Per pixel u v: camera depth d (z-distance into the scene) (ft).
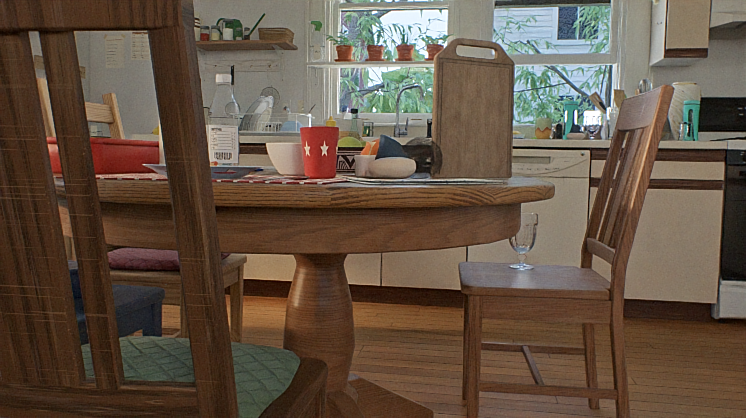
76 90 1.779
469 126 4.909
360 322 10.054
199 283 1.899
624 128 6.244
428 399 6.838
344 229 3.085
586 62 12.506
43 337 2.034
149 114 13.990
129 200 2.893
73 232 1.908
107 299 1.968
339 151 4.886
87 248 1.919
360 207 2.886
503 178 5.147
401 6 13.055
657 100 5.351
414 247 3.237
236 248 3.040
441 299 11.249
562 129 11.500
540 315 5.443
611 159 6.427
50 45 1.740
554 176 10.544
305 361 3.333
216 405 2.013
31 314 2.015
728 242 10.088
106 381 2.049
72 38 1.755
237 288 6.995
